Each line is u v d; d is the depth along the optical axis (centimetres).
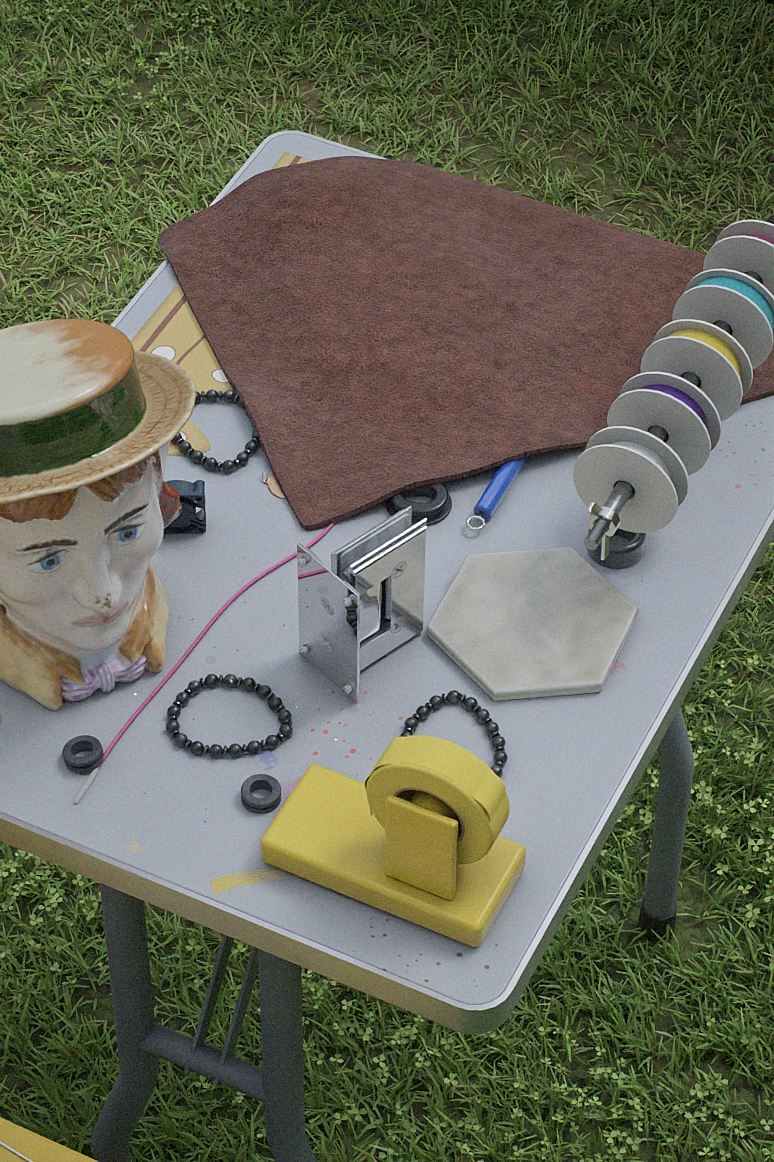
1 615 158.2
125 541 152.3
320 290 180.0
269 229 183.9
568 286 181.8
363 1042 217.3
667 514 160.5
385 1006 219.0
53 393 146.1
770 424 175.3
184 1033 217.0
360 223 184.0
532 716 159.3
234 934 151.4
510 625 162.7
